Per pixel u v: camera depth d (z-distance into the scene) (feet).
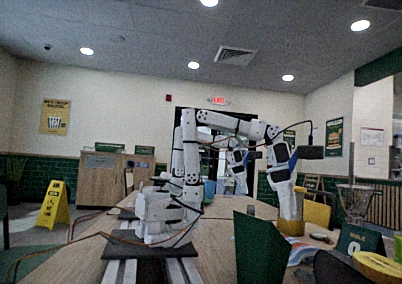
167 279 1.207
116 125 16.586
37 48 14.103
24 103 15.779
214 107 17.712
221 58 13.380
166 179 9.154
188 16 9.965
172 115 17.212
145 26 10.930
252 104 18.174
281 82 16.674
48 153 15.836
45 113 15.926
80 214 13.182
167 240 1.357
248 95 18.163
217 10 9.452
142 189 2.244
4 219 4.012
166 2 9.196
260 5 8.993
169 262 1.219
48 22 11.251
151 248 1.341
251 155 2.459
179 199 1.552
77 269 1.369
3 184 4.025
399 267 0.939
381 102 14.029
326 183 15.452
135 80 16.943
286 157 1.466
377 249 1.580
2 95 14.654
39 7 10.186
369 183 12.363
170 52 13.334
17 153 15.509
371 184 12.227
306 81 16.180
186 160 1.485
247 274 1.261
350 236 1.680
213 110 17.797
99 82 16.563
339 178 14.313
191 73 16.215
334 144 15.018
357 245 1.614
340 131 14.577
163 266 1.363
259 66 14.350
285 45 11.726
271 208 4.012
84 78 16.427
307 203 4.702
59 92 16.137
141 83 16.995
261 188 17.910
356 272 1.047
